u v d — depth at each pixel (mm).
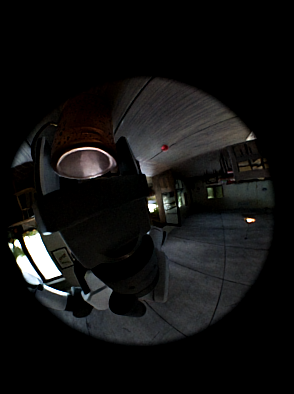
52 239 948
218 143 133
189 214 5168
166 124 101
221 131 80
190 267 1350
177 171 2770
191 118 74
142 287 58
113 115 67
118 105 50
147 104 55
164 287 84
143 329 344
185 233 2943
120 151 77
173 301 736
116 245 57
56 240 1005
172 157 269
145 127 109
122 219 61
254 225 1122
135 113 71
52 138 51
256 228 963
